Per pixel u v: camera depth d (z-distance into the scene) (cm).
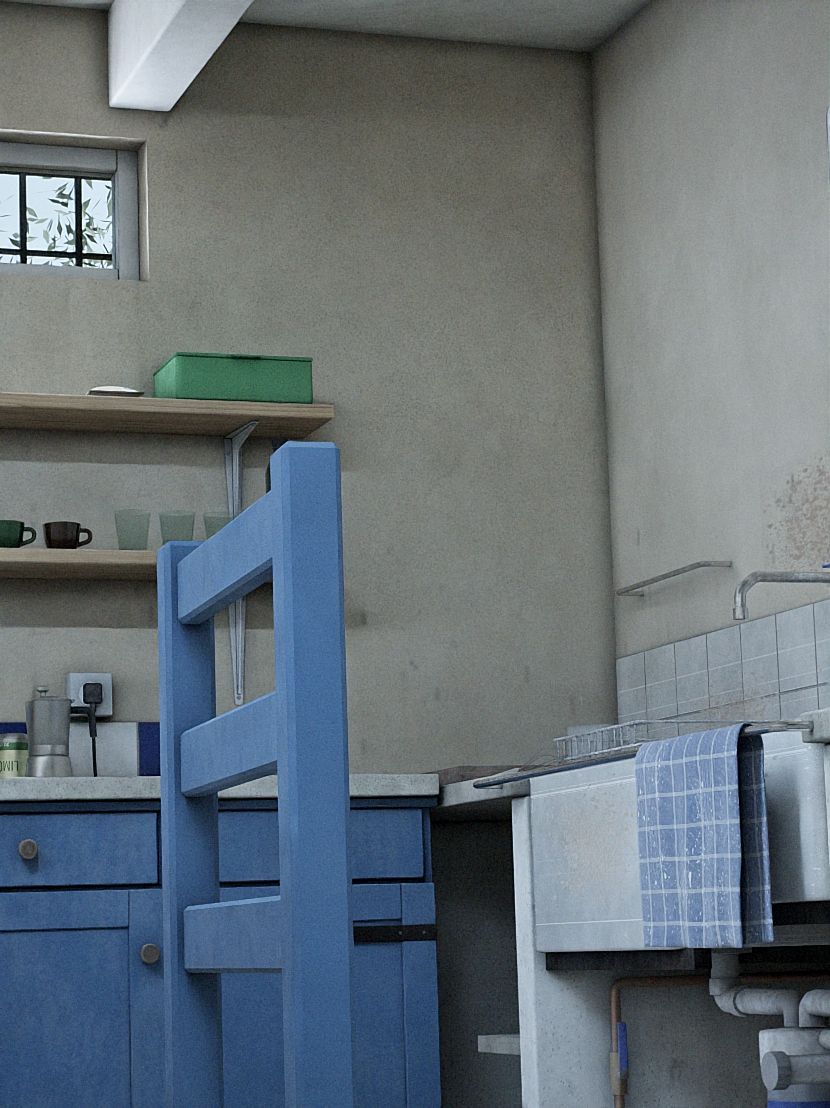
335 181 551.7
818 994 388.6
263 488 536.4
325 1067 144.3
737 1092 450.6
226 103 546.3
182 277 537.5
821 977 455.6
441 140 561.1
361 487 543.3
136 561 502.7
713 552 512.1
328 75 554.8
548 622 552.5
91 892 454.2
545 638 551.7
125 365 530.7
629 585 550.5
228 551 166.7
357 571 540.3
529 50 571.1
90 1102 449.3
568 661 552.6
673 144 533.5
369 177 554.3
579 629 554.5
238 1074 458.4
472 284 558.4
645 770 374.4
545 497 556.5
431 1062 469.5
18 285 526.0
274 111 549.5
